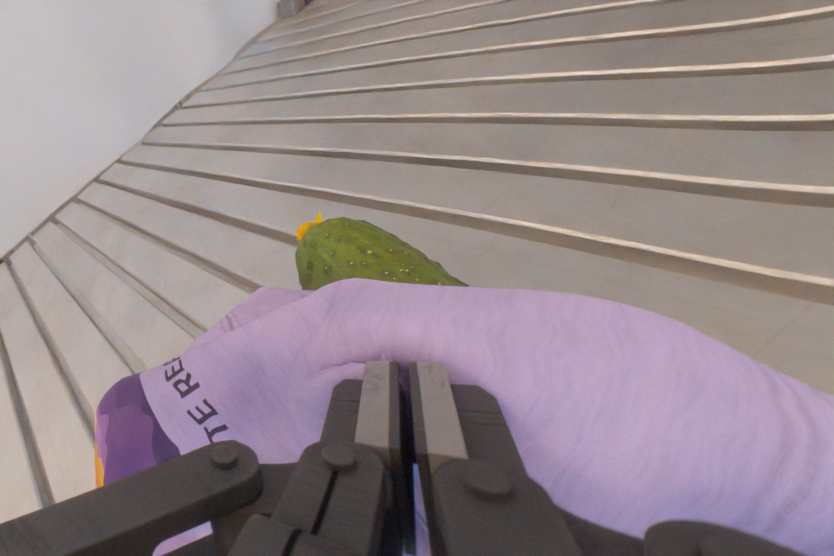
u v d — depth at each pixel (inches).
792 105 4.05
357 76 11.54
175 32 18.89
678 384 2.14
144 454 5.34
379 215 7.30
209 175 12.90
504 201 5.89
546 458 2.30
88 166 19.11
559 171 5.74
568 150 5.75
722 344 2.29
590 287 4.36
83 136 18.41
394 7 13.67
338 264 5.25
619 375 2.30
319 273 5.63
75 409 8.46
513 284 4.98
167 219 12.11
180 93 20.53
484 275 5.32
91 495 2.41
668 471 1.99
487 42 8.93
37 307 12.96
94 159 19.12
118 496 2.33
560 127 6.12
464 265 5.61
